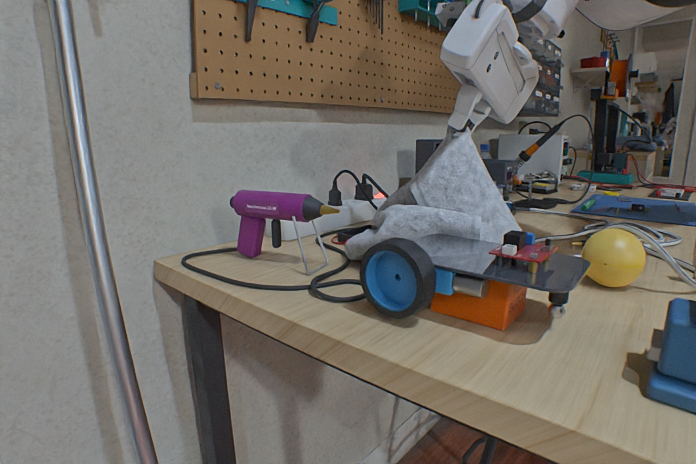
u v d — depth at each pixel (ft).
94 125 1.557
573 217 2.547
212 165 1.991
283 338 1.230
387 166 3.076
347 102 2.525
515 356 0.957
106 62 1.552
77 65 1.298
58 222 1.507
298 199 1.563
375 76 2.695
